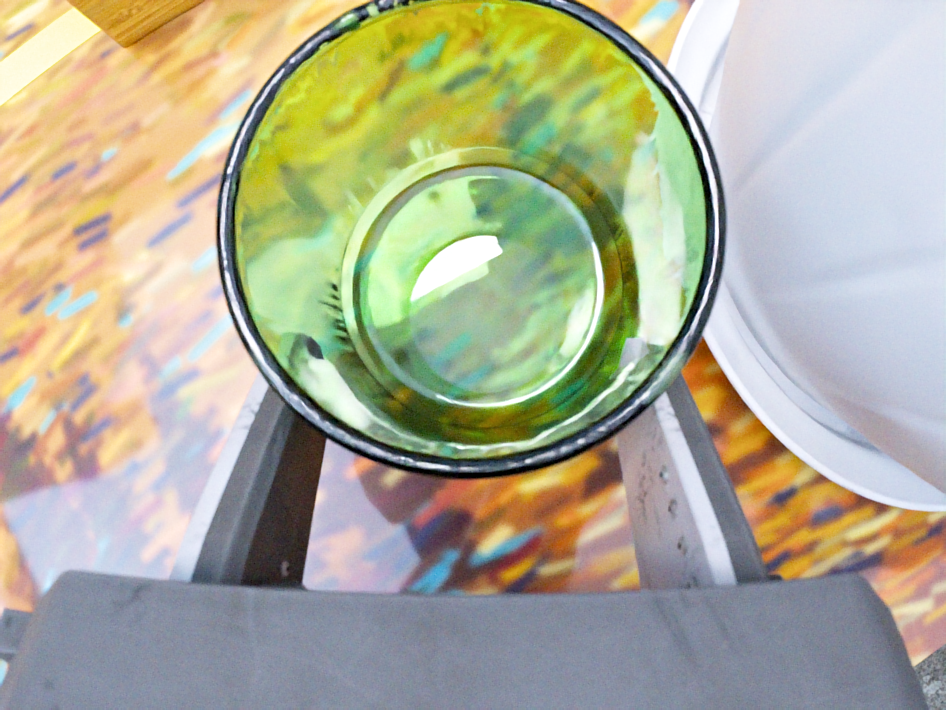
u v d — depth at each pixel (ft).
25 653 0.166
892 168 0.188
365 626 0.176
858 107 0.196
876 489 0.470
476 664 0.168
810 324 0.329
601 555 0.561
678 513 0.273
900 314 0.220
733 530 0.245
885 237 0.209
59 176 0.577
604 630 0.176
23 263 0.578
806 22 0.219
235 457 0.278
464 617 0.179
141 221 0.573
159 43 0.573
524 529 0.563
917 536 0.550
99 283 0.575
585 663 0.168
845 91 0.207
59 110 0.577
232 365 0.571
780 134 0.279
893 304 0.223
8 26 0.579
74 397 0.576
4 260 0.579
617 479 0.560
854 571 0.553
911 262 0.202
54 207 0.577
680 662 0.167
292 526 0.307
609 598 0.184
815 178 0.250
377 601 0.183
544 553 0.562
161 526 0.574
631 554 0.560
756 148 0.318
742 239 0.404
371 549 0.567
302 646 0.170
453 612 0.180
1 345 0.579
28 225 0.578
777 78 0.264
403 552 0.566
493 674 0.166
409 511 0.566
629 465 0.364
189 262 0.572
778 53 0.256
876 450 0.511
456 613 0.180
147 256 0.573
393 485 0.566
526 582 0.563
